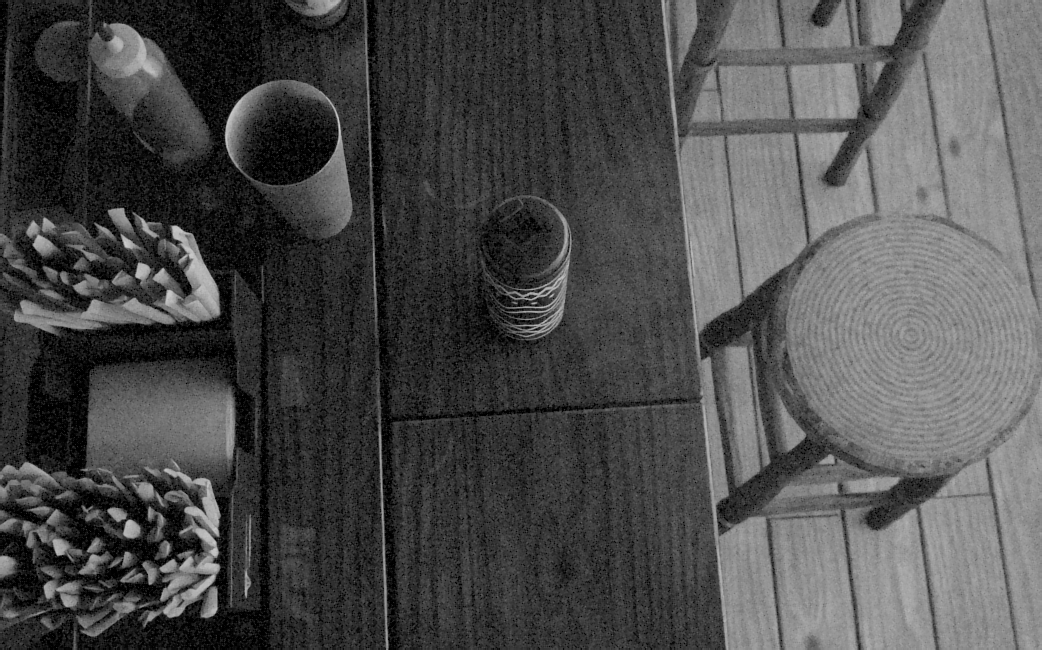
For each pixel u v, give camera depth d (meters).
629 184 1.129
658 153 1.136
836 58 1.872
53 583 0.823
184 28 1.215
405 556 1.047
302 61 1.162
